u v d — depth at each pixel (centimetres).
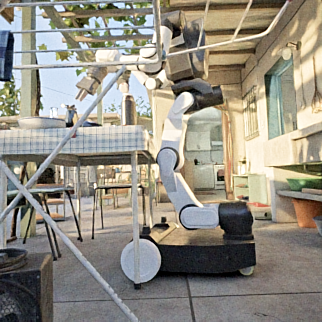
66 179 805.6
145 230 139.8
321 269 137.9
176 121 152.0
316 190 210.0
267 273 135.2
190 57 149.7
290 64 376.9
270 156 267.9
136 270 122.4
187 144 957.9
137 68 129.2
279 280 125.8
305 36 298.0
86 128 121.4
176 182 151.9
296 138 217.3
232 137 546.5
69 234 254.4
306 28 295.3
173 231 165.1
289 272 135.4
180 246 131.4
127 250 131.7
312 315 94.0
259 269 141.3
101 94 89.2
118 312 101.3
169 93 554.1
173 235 153.7
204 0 333.8
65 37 371.8
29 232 246.3
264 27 401.1
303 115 308.7
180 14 135.5
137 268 122.6
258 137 464.3
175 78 152.8
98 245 206.8
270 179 283.3
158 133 547.8
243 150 544.3
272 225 260.2
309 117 295.9
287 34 341.1
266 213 309.3
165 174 148.7
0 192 125.6
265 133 430.4
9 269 61.0
